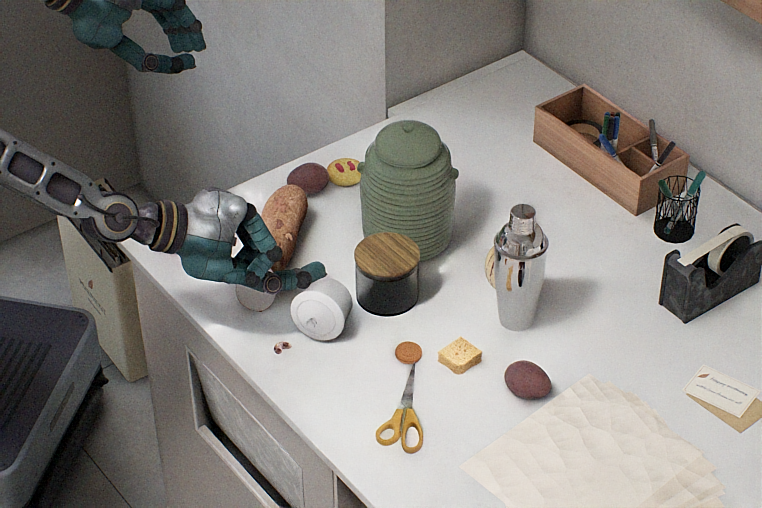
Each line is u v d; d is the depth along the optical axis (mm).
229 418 2932
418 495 2457
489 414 2585
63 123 4262
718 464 2501
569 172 3062
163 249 2551
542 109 3072
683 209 2885
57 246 4332
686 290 2698
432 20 3169
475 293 2804
